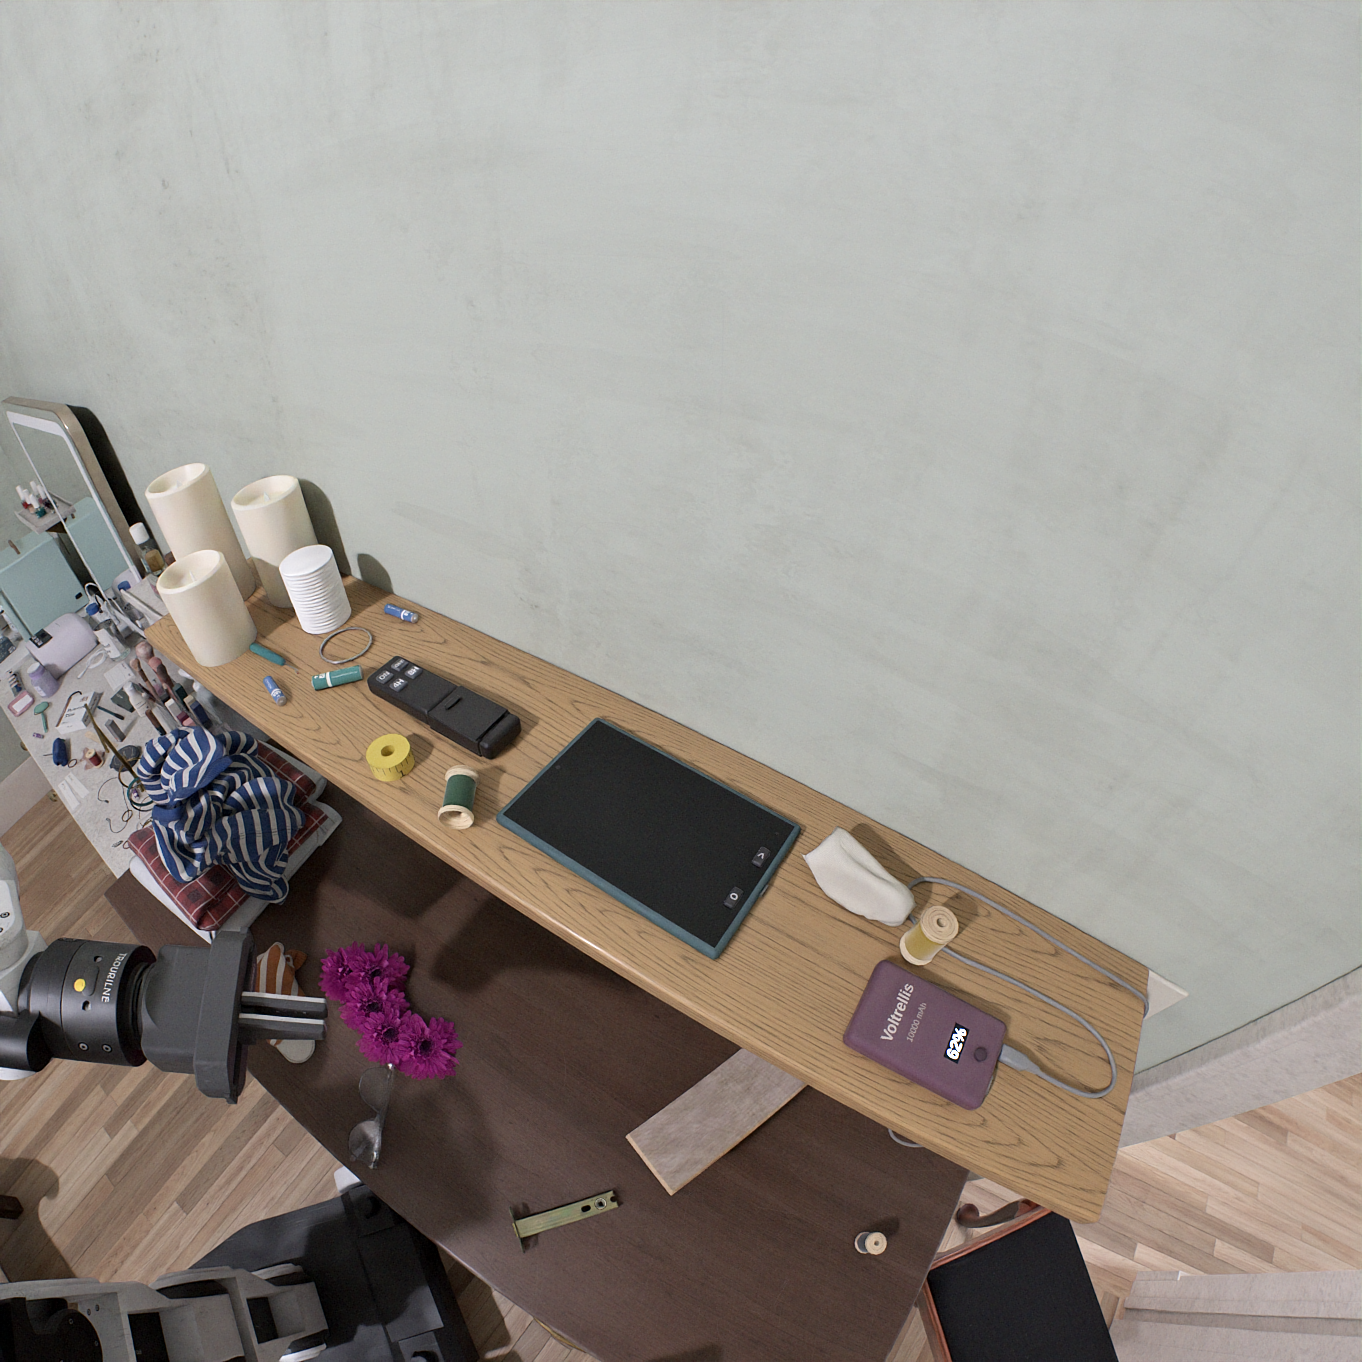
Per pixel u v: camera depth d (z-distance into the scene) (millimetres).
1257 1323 751
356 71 240
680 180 233
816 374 278
